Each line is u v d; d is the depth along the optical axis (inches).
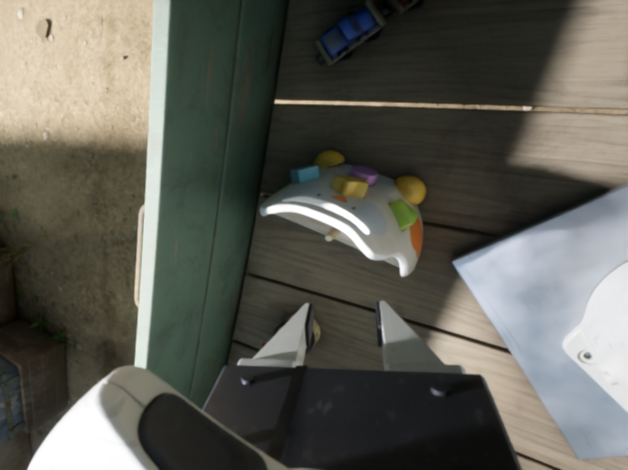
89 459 3.45
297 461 4.97
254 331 25.58
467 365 17.35
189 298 20.69
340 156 18.16
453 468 4.02
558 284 13.78
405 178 16.43
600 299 12.66
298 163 20.05
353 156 18.06
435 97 15.02
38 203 72.94
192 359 23.75
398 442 4.67
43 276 79.96
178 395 3.63
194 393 26.01
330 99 17.90
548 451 15.90
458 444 4.33
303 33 17.63
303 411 5.76
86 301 72.94
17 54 63.04
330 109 18.04
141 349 19.81
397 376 5.74
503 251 14.74
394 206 15.47
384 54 15.73
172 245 17.75
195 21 13.71
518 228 14.48
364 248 13.62
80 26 52.29
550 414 15.17
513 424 16.63
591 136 12.16
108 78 52.43
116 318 68.63
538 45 12.34
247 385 6.80
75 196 65.34
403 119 16.09
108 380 3.53
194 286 20.63
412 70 15.25
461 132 14.80
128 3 46.07
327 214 14.53
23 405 80.09
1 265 84.16
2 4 61.18
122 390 3.43
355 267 19.78
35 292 84.07
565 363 14.31
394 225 15.02
